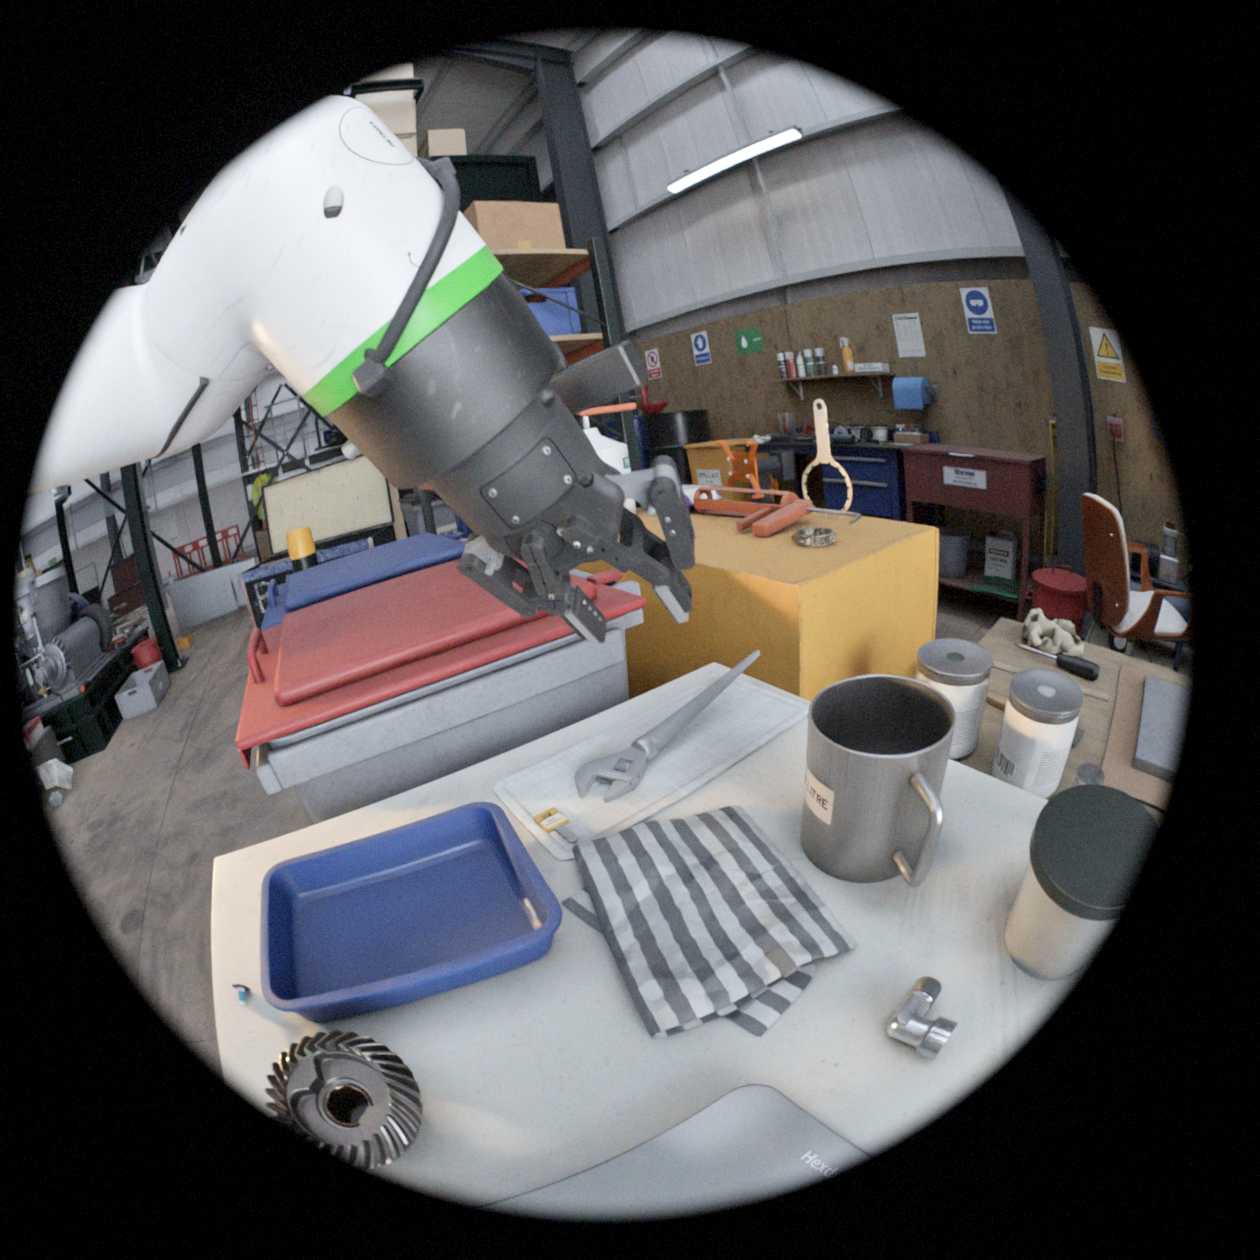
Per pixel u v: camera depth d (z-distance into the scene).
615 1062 0.236
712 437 4.663
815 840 0.357
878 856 0.321
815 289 3.341
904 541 0.791
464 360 0.182
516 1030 0.265
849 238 2.856
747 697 0.620
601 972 0.307
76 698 2.251
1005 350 2.132
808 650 0.698
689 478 4.362
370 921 0.356
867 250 2.789
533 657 0.662
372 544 3.508
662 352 4.804
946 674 0.562
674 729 0.545
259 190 0.104
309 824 1.729
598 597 0.745
